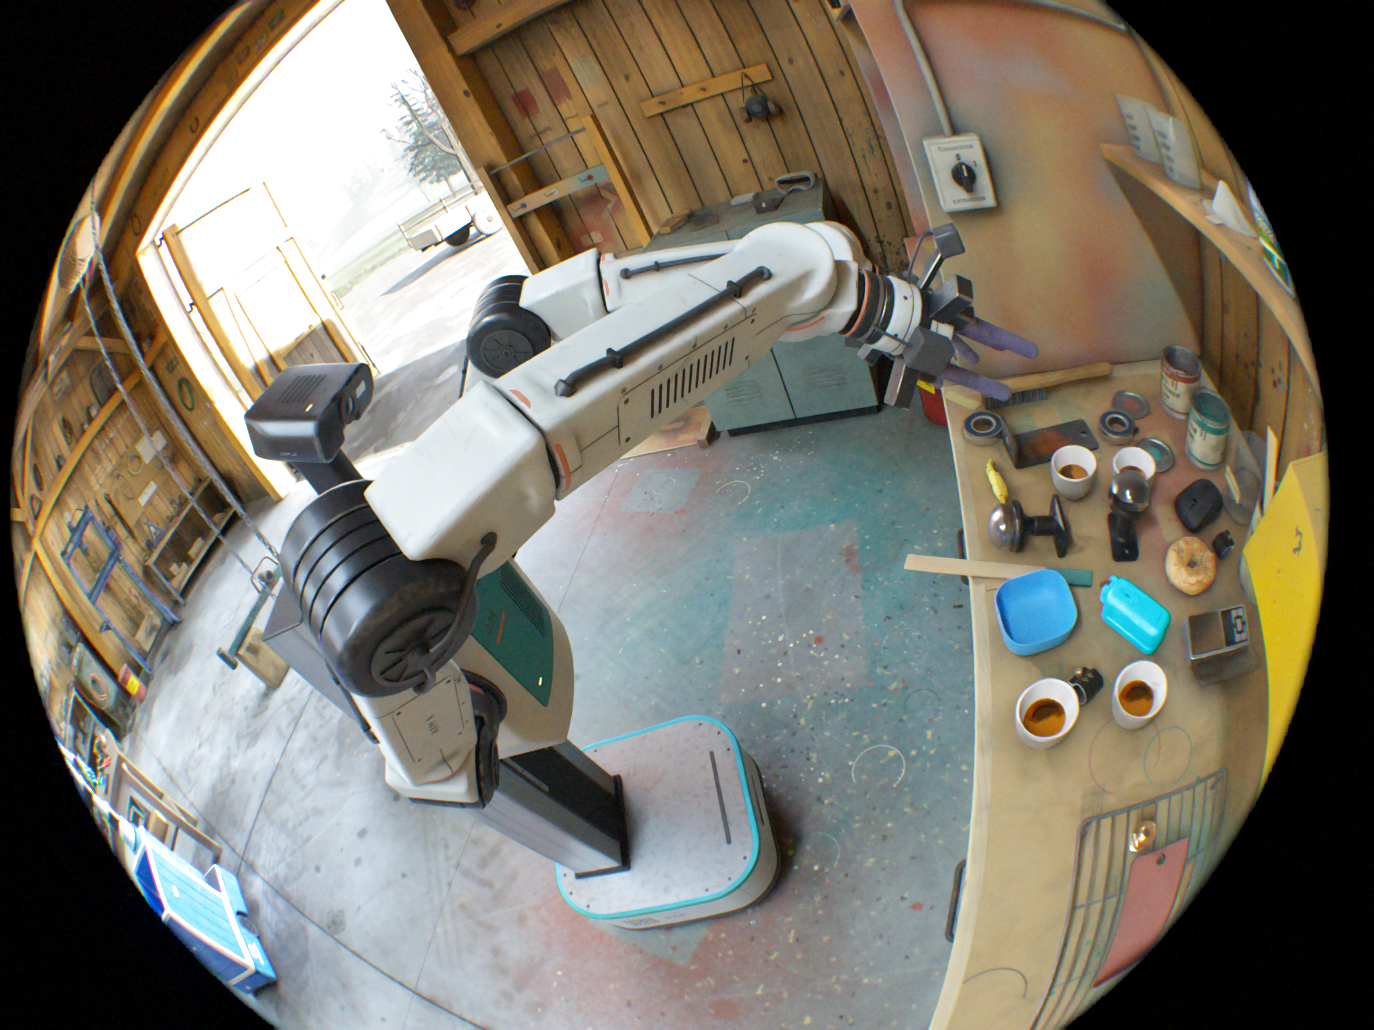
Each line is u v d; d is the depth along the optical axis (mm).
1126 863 346
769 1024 931
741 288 403
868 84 1246
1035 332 883
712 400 2507
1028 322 876
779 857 1230
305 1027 940
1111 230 694
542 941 1299
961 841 1127
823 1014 908
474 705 650
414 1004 1150
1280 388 416
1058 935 333
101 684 3044
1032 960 327
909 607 1704
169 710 3086
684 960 1154
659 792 1305
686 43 1958
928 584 1732
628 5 1851
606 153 2178
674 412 423
